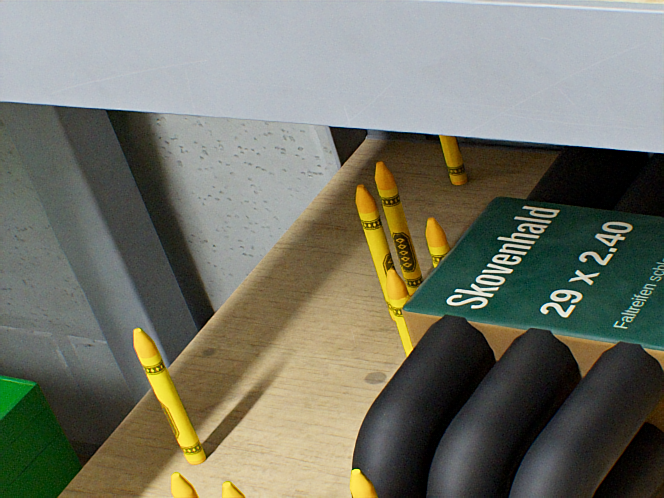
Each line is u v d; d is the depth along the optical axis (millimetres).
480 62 404
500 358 693
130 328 1117
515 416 664
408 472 671
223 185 1077
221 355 847
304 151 1028
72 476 1195
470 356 702
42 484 1168
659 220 740
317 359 833
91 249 1071
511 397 668
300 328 855
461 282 727
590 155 794
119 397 1295
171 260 1151
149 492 775
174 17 429
